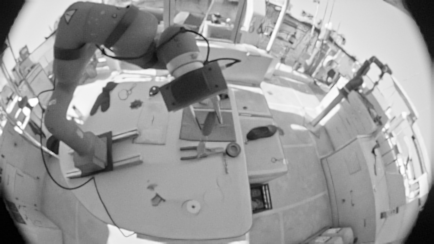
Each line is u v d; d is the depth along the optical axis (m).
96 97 0.557
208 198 0.393
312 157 1.372
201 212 0.361
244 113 1.019
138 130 0.486
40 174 0.446
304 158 1.350
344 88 1.047
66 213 0.469
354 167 0.799
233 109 0.648
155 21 0.162
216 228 0.333
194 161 0.466
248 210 0.381
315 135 1.601
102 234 0.546
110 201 0.307
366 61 0.646
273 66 2.022
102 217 0.259
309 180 1.178
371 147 0.790
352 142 0.888
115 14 0.110
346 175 0.885
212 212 0.365
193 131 0.534
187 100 0.230
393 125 1.133
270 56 1.012
